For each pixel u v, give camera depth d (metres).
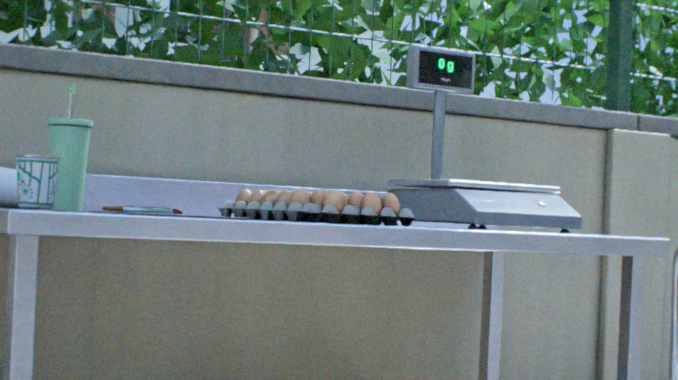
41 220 2.262
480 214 2.914
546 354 3.700
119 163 3.025
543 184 3.690
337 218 2.766
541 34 4.779
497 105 3.586
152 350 3.070
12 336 2.280
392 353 3.425
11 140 2.891
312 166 3.295
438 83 3.257
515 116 3.620
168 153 3.089
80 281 2.977
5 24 3.884
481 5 4.473
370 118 3.385
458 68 3.289
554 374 3.716
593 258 3.790
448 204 2.990
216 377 3.158
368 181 3.383
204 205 3.086
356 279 3.365
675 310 3.572
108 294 3.012
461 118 3.538
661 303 3.893
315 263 3.301
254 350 3.212
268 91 3.214
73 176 2.786
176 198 3.048
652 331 3.874
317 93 3.287
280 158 3.247
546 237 2.856
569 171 3.740
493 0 4.220
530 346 3.669
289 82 3.245
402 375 3.442
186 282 3.115
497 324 3.460
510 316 3.631
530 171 3.665
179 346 3.107
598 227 3.800
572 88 4.777
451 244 2.722
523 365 3.656
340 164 3.338
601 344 3.787
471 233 2.749
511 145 3.629
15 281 2.282
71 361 2.966
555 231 3.714
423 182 3.052
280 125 3.246
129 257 3.039
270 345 3.235
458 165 3.533
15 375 2.282
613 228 3.789
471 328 3.560
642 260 3.065
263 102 3.221
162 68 3.066
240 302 3.191
